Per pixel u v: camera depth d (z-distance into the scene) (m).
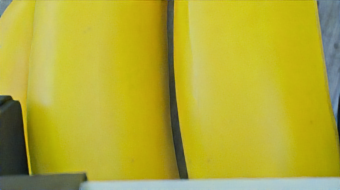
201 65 0.116
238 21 0.114
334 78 0.188
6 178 0.067
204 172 0.114
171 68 0.206
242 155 0.108
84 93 0.123
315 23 0.120
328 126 0.113
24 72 0.154
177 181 0.066
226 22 0.115
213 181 0.065
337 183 0.063
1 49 0.155
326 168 0.110
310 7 0.120
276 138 0.107
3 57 0.154
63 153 0.121
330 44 0.187
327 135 0.112
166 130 0.137
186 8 0.123
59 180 0.065
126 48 0.127
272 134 0.107
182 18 0.124
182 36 0.123
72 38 0.125
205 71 0.115
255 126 0.108
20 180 0.066
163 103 0.137
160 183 0.065
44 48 0.128
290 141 0.107
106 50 0.125
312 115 0.111
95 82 0.123
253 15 0.114
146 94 0.130
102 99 0.123
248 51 0.112
